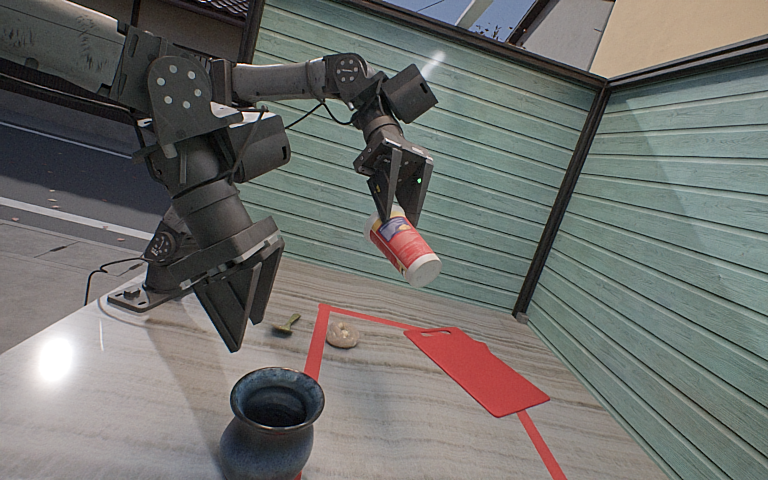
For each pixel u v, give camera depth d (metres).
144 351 0.568
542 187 1.153
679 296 0.705
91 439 0.410
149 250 0.700
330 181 1.109
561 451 0.623
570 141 1.128
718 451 0.575
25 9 0.233
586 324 0.926
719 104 0.731
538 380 0.844
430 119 1.088
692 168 0.752
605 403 0.806
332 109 1.066
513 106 1.095
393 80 0.551
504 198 1.153
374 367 0.705
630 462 0.649
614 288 0.868
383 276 1.183
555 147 1.129
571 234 1.084
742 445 0.547
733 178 0.665
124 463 0.395
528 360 0.932
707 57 0.760
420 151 0.535
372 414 0.578
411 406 0.624
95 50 0.260
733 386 0.578
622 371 0.786
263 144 0.377
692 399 0.633
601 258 0.937
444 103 1.081
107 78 0.270
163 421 0.458
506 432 0.630
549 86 1.089
